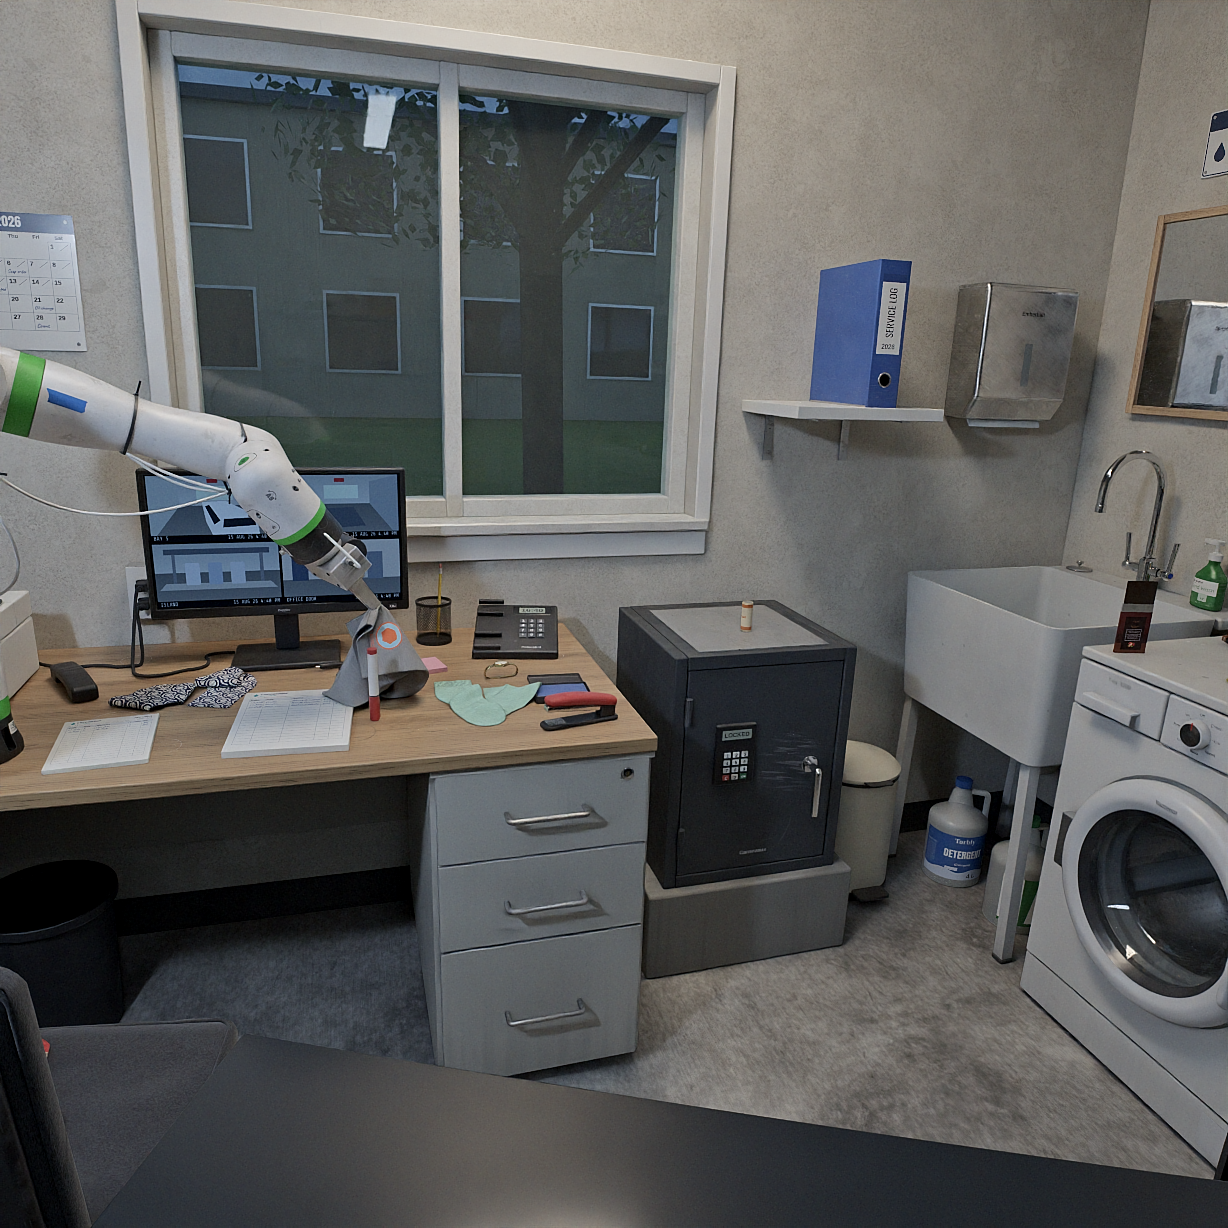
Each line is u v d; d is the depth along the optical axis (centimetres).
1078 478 258.1
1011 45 217.9
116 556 191.1
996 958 215.8
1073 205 234.8
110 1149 103.3
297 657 188.0
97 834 202.6
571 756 153.8
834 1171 70.5
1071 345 231.1
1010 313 223.1
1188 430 222.8
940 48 213.0
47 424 131.4
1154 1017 168.6
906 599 253.2
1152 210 229.1
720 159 203.8
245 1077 77.7
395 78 188.1
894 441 238.4
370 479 185.3
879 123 213.7
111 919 180.5
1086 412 276.4
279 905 223.2
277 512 142.0
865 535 243.6
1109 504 247.8
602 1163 70.6
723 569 234.0
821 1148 72.6
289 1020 188.7
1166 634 199.4
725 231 208.7
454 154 195.2
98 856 207.2
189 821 208.0
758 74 202.5
